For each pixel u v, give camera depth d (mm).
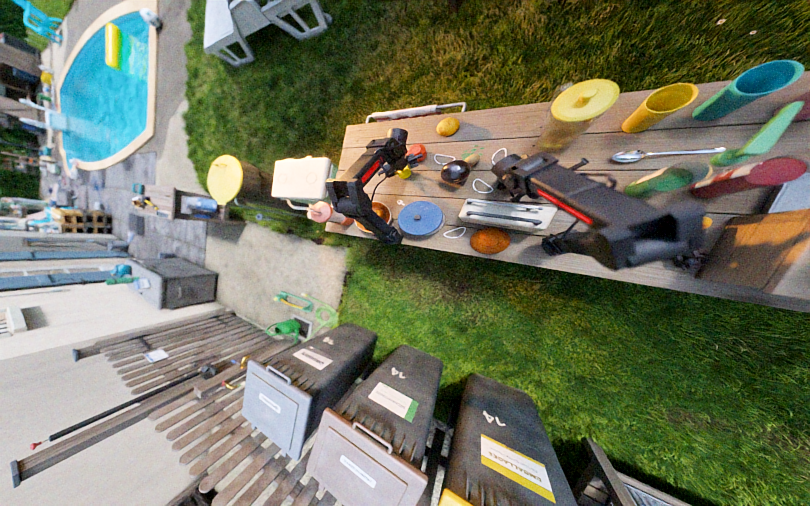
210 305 2942
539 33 1160
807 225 357
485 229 685
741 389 945
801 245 354
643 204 259
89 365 1992
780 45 845
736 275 426
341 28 1785
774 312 894
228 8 1919
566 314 1207
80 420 2062
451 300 1516
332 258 1998
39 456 1056
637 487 962
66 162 7084
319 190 1120
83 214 4739
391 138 543
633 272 553
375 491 811
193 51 2813
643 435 1105
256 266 2564
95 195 5709
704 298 979
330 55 1816
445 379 1576
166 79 3326
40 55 7856
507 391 1306
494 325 1396
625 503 867
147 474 2791
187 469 3298
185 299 2723
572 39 1127
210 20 2200
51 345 1792
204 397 1548
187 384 1602
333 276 2007
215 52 2281
